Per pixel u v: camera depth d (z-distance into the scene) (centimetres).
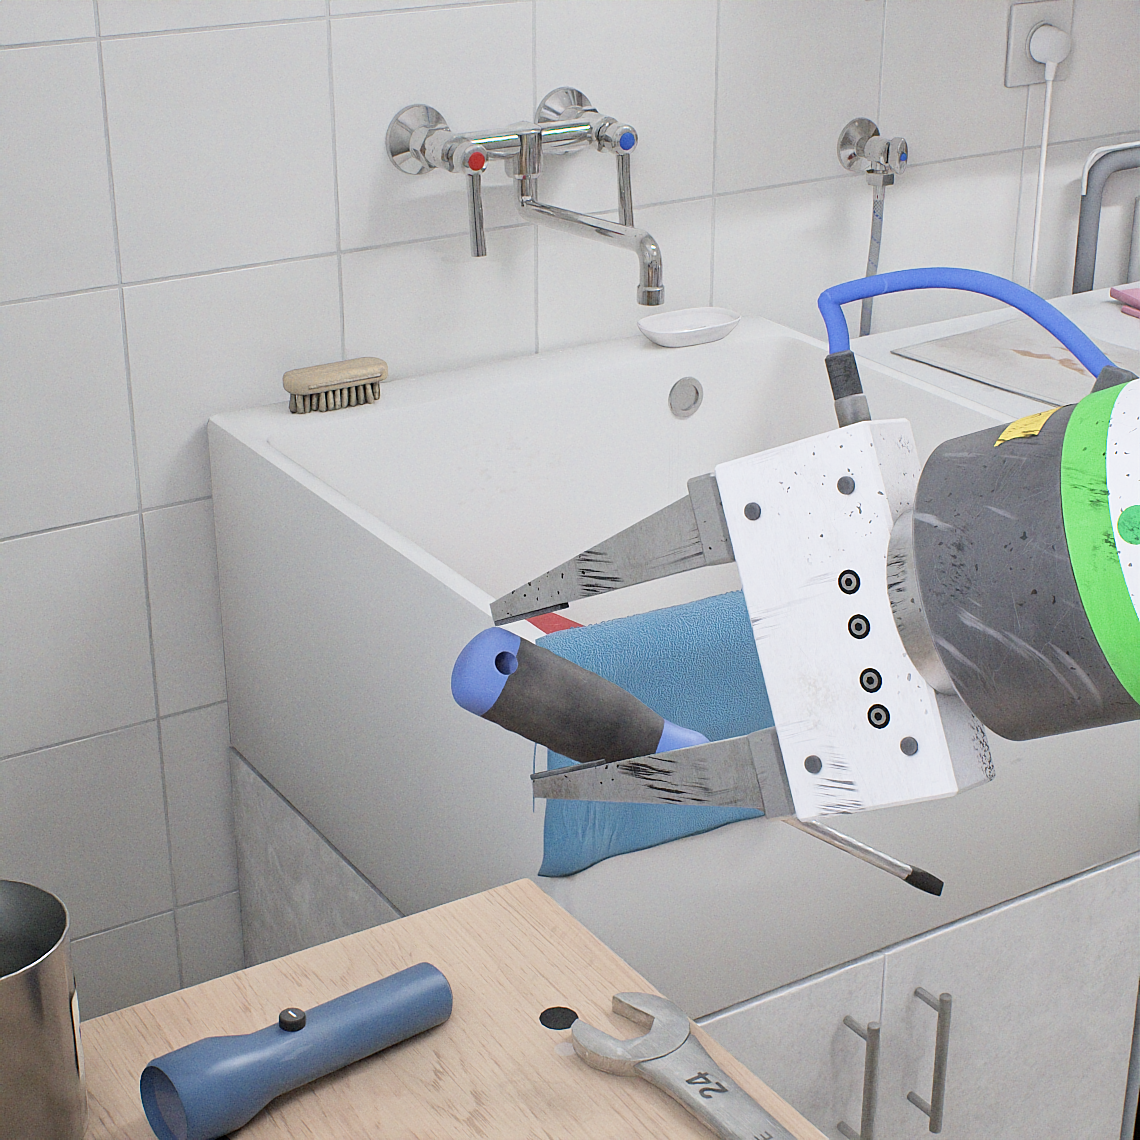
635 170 197.6
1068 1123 183.8
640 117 195.9
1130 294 220.0
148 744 190.6
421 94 183.1
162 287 176.4
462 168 176.0
